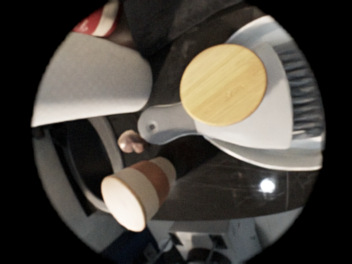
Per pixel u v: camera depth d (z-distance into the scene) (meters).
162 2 0.165
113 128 0.319
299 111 0.129
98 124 0.343
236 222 0.701
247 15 0.142
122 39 0.246
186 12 0.155
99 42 0.150
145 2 0.178
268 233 1.048
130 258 1.470
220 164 0.206
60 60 0.105
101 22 0.211
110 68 0.157
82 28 0.201
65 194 0.528
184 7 0.154
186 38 0.187
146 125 0.173
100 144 0.647
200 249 0.671
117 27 0.246
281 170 0.165
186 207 0.262
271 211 0.181
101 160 0.637
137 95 0.216
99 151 0.643
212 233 0.622
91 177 0.558
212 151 0.208
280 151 0.159
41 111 0.109
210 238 0.628
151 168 0.204
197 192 0.240
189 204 0.256
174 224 0.835
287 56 0.118
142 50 0.202
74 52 0.117
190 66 0.145
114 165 0.348
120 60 0.171
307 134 0.127
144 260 1.746
